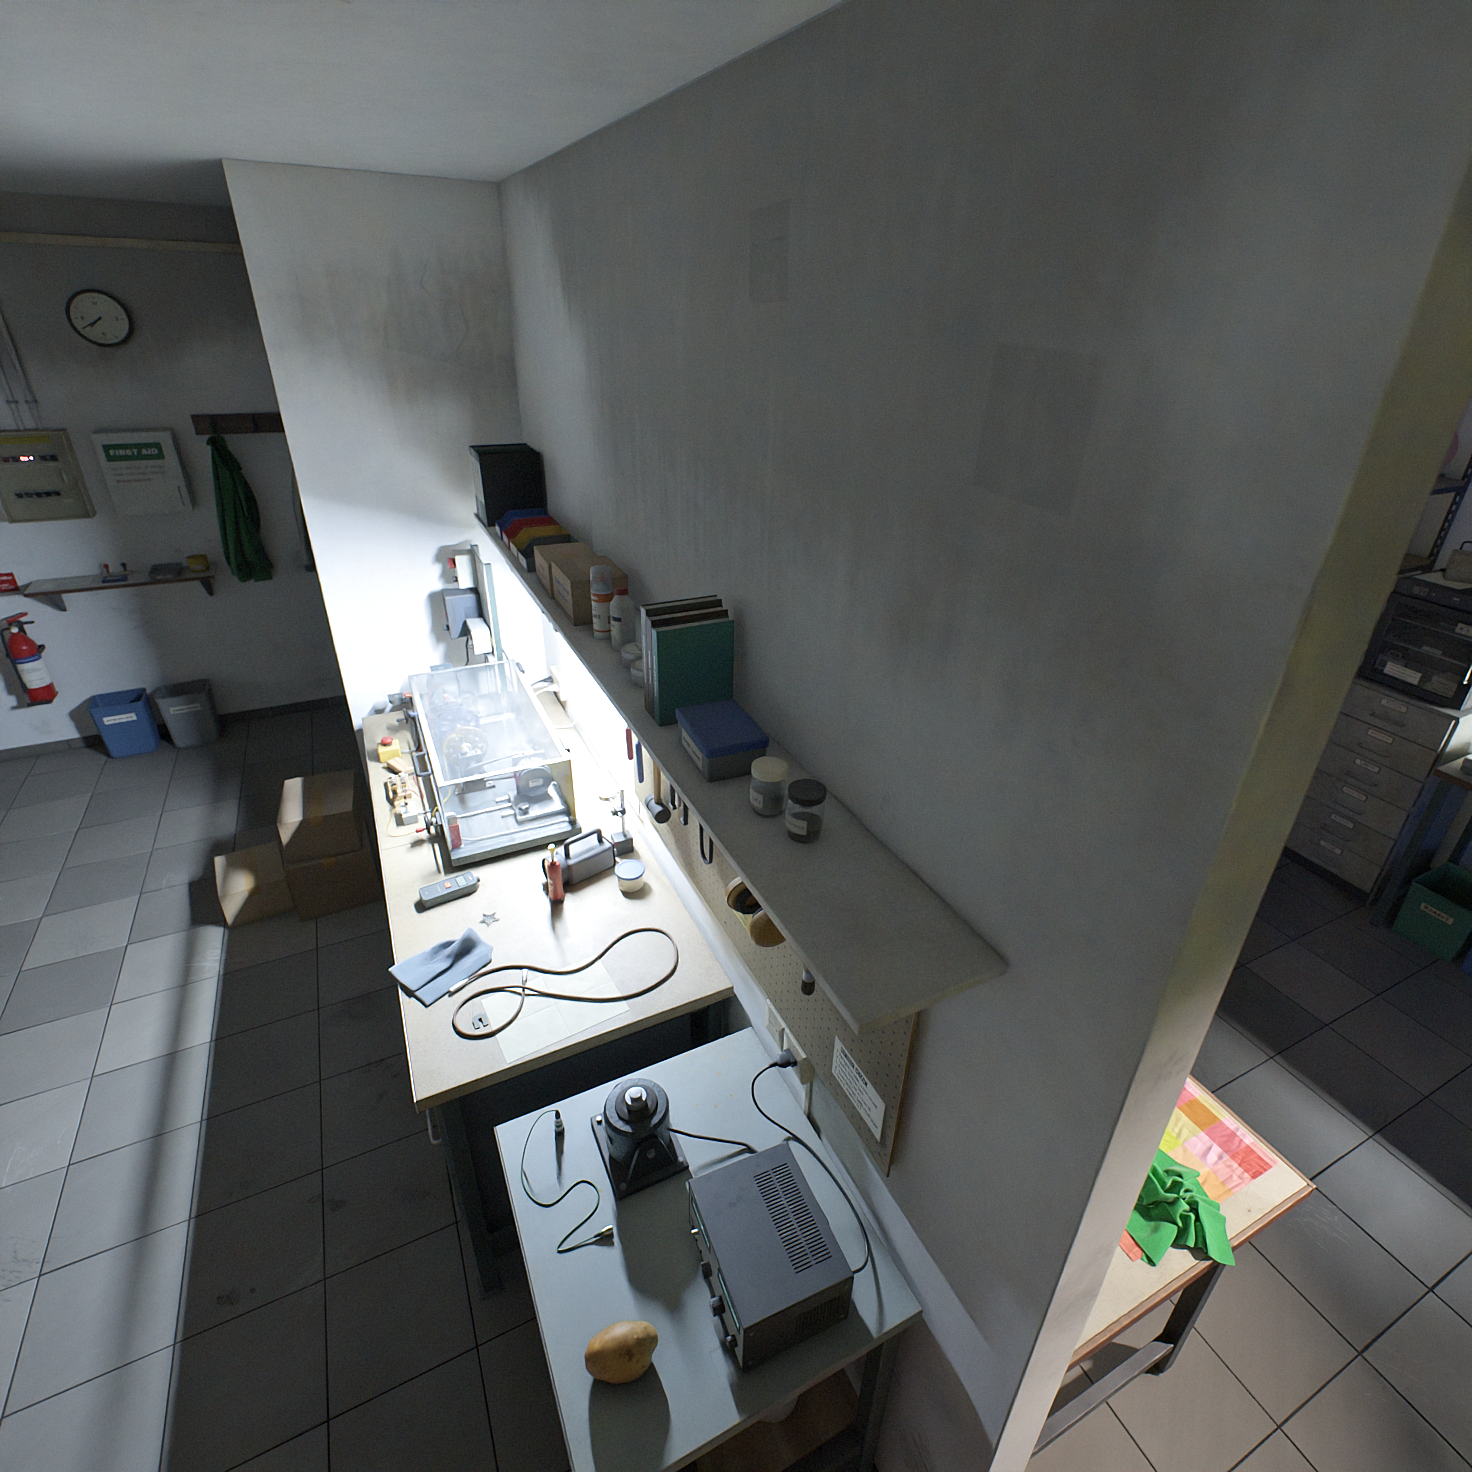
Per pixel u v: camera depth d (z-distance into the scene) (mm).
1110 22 675
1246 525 651
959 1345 1330
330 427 2776
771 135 1163
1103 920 869
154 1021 2853
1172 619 727
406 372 2809
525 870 2362
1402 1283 2200
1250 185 601
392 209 2598
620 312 1860
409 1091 2634
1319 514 600
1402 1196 2418
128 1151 2425
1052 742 888
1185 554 704
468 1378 1944
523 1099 1935
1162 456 706
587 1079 2008
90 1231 2218
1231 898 790
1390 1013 3057
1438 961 3314
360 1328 2031
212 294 3925
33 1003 2907
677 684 1533
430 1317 2057
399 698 3130
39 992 2953
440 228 2678
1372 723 3434
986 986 1080
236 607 4549
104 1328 2015
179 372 3994
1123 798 814
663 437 1764
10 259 3563
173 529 4258
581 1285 1414
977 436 904
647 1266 1445
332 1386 1922
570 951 2077
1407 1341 2075
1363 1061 2855
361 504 2922
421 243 2671
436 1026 1853
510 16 1068
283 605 4654
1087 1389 1838
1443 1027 3004
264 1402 1890
